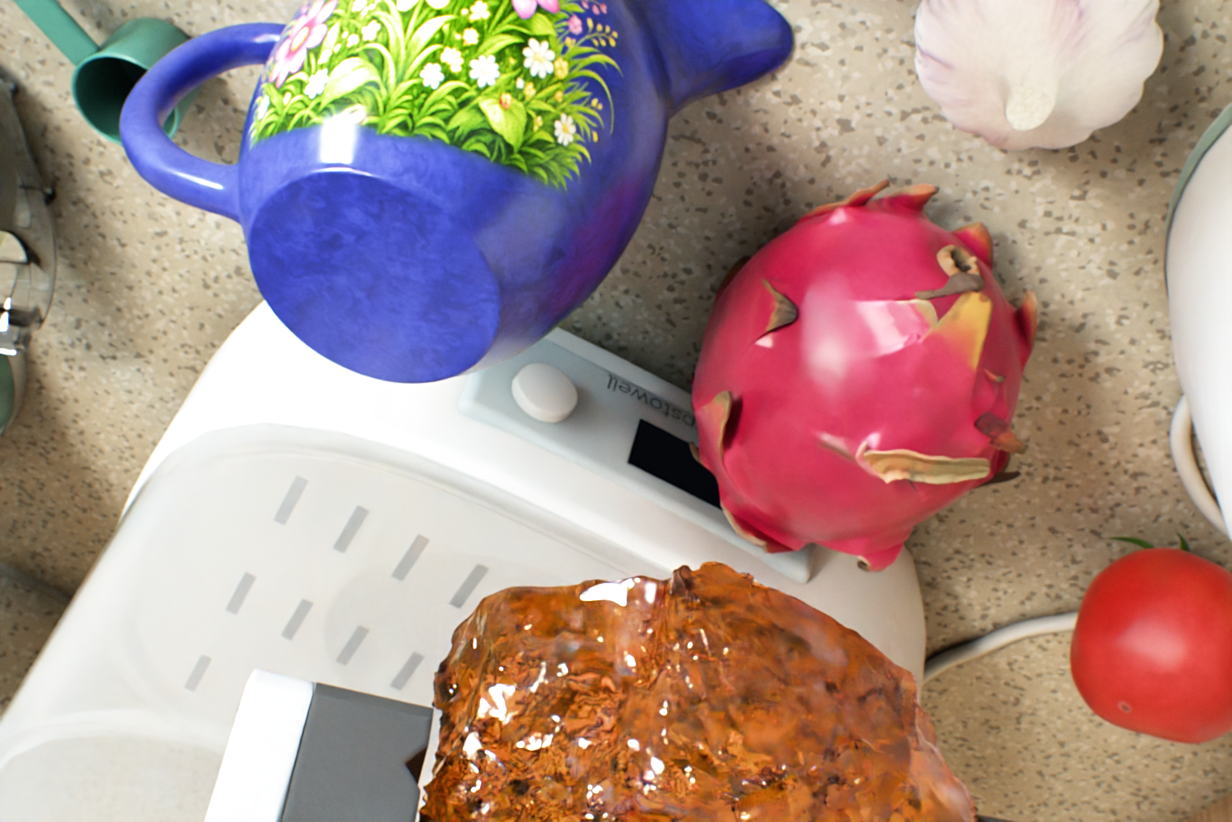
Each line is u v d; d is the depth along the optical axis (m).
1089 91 0.375
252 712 0.118
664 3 0.409
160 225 0.523
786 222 0.470
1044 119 0.370
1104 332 0.473
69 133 0.504
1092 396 0.490
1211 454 0.371
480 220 0.338
